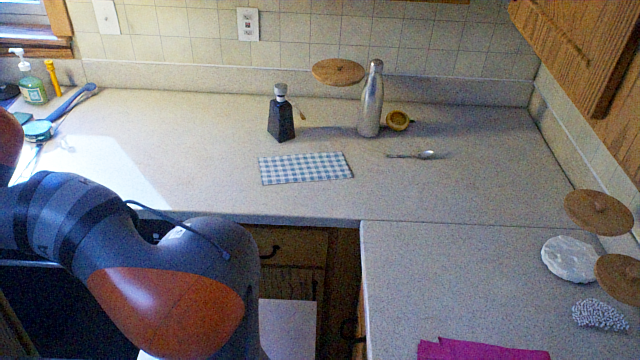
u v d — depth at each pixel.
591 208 1.083
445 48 1.639
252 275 0.736
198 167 1.417
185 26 1.606
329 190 1.365
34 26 1.676
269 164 1.439
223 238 0.721
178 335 0.642
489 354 0.964
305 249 1.381
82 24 1.607
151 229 1.347
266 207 1.300
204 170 1.408
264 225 1.339
